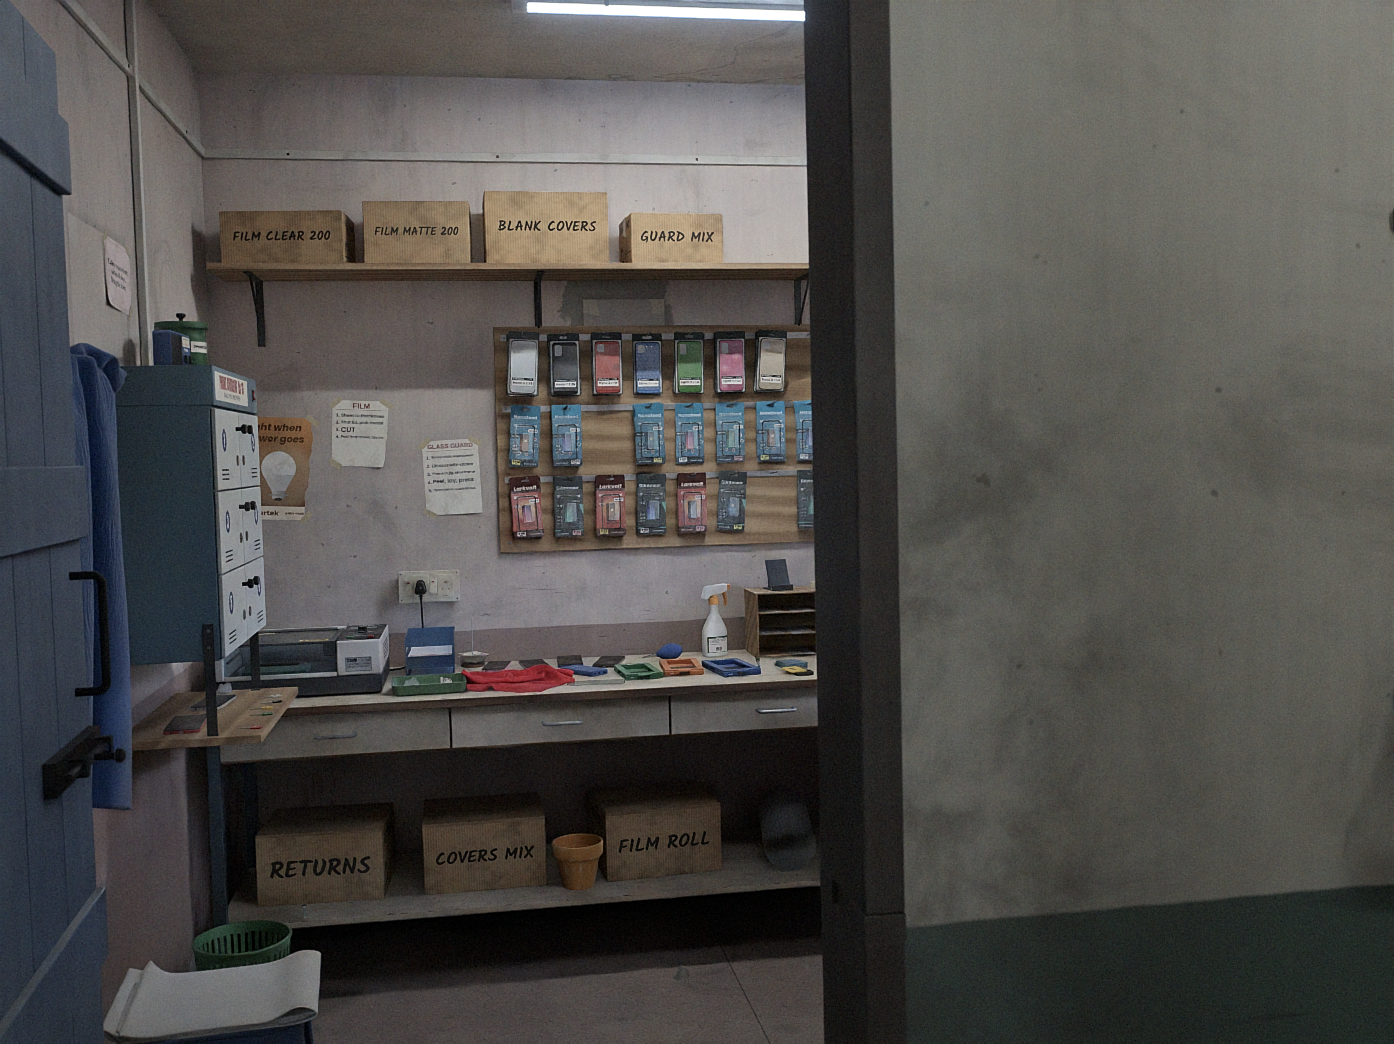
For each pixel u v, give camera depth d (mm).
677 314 4158
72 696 1783
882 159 1028
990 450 1059
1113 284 1070
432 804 3877
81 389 2223
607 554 4157
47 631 1671
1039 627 1073
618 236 4116
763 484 4216
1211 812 1107
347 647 3566
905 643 1055
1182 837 1103
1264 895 1119
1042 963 1088
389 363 4018
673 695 3619
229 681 3521
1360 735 1127
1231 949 1116
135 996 2394
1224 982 1116
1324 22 1090
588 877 3678
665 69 3985
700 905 4173
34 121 1644
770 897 4232
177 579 2769
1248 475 1098
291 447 3980
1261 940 1120
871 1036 1061
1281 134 1088
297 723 3455
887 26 1024
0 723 1467
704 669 3861
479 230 4044
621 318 4129
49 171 1707
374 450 4020
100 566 2299
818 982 3547
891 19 1028
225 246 3711
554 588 4134
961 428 1054
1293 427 1103
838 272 1068
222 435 2842
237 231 3711
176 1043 2260
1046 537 1070
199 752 3600
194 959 3455
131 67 3051
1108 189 1065
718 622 4094
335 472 4006
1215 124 1078
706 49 3797
